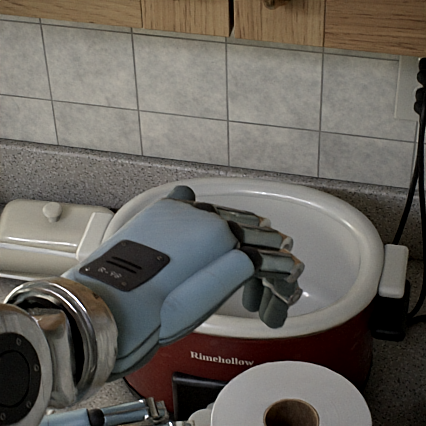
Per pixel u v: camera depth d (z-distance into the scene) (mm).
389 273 1149
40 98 1414
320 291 1299
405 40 879
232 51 1303
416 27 869
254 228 691
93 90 1386
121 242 643
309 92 1316
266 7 848
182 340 1133
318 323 1101
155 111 1385
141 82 1362
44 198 1506
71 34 1340
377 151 1348
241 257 643
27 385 520
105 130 1423
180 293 619
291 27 894
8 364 510
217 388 1156
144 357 601
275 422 922
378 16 871
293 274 690
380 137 1334
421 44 878
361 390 1243
